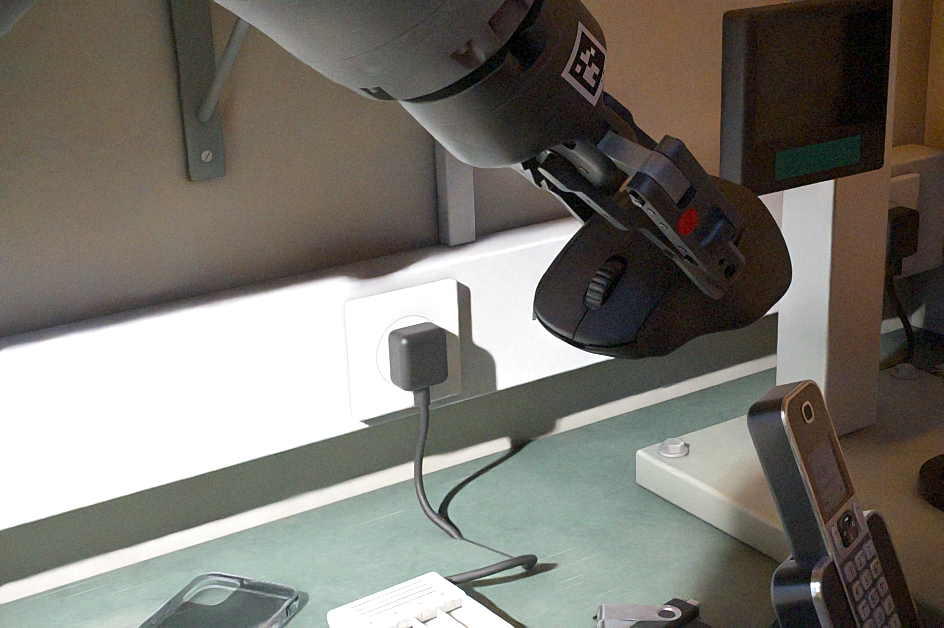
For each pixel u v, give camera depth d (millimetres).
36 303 872
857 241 987
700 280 591
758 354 1232
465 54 478
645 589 895
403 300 950
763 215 637
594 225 619
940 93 1252
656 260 599
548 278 614
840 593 741
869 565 768
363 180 975
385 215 992
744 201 626
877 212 991
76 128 858
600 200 557
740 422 1064
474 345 1004
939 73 1249
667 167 515
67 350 841
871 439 1027
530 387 1103
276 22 455
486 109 506
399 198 994
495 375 1021
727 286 593
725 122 822
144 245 901
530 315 1024
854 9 834
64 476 861
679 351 1180
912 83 1251
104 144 870
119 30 857
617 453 1087
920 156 1214
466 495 1029
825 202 971
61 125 853
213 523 980
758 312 619
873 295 1011
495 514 999
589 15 529
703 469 991
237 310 896
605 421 1145
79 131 860
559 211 1074
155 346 871
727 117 820
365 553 952
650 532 966
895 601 787
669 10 1082
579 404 1135
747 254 622
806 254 997
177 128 893
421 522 992
